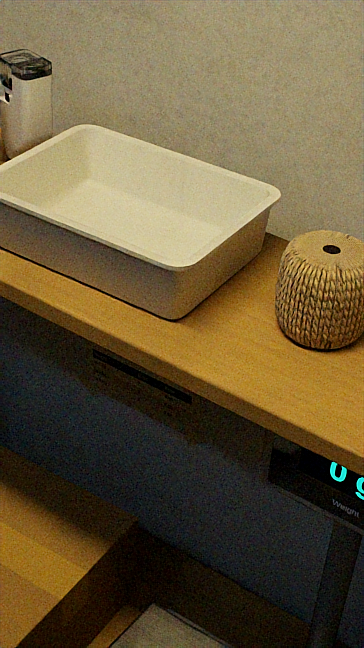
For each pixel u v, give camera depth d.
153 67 0.946
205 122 0.940
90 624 1.113
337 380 0.728
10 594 1.021
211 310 0.792
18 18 1.021
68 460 1.346
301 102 0.867
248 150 0.926
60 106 1.045
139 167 0.904
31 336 1.265
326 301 0.721
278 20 0.841
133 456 1.254
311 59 0.840
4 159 0.987
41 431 1.353
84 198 0.921
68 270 0.810
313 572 1.152
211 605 1.190
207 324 0.776
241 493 1.162
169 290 0.754
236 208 0.863
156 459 1.228
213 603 1.193
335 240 0.749
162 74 0.944
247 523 1.181
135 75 0.964
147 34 0.932
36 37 1.018
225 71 0.899
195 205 0.886
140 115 0.985
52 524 1.106
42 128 0.924
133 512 1.312
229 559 1.236
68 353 1.235
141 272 0.761
